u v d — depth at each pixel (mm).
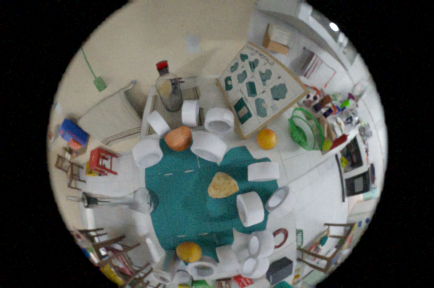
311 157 435
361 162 753
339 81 550
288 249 256
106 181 1062
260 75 337
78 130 375
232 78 468
